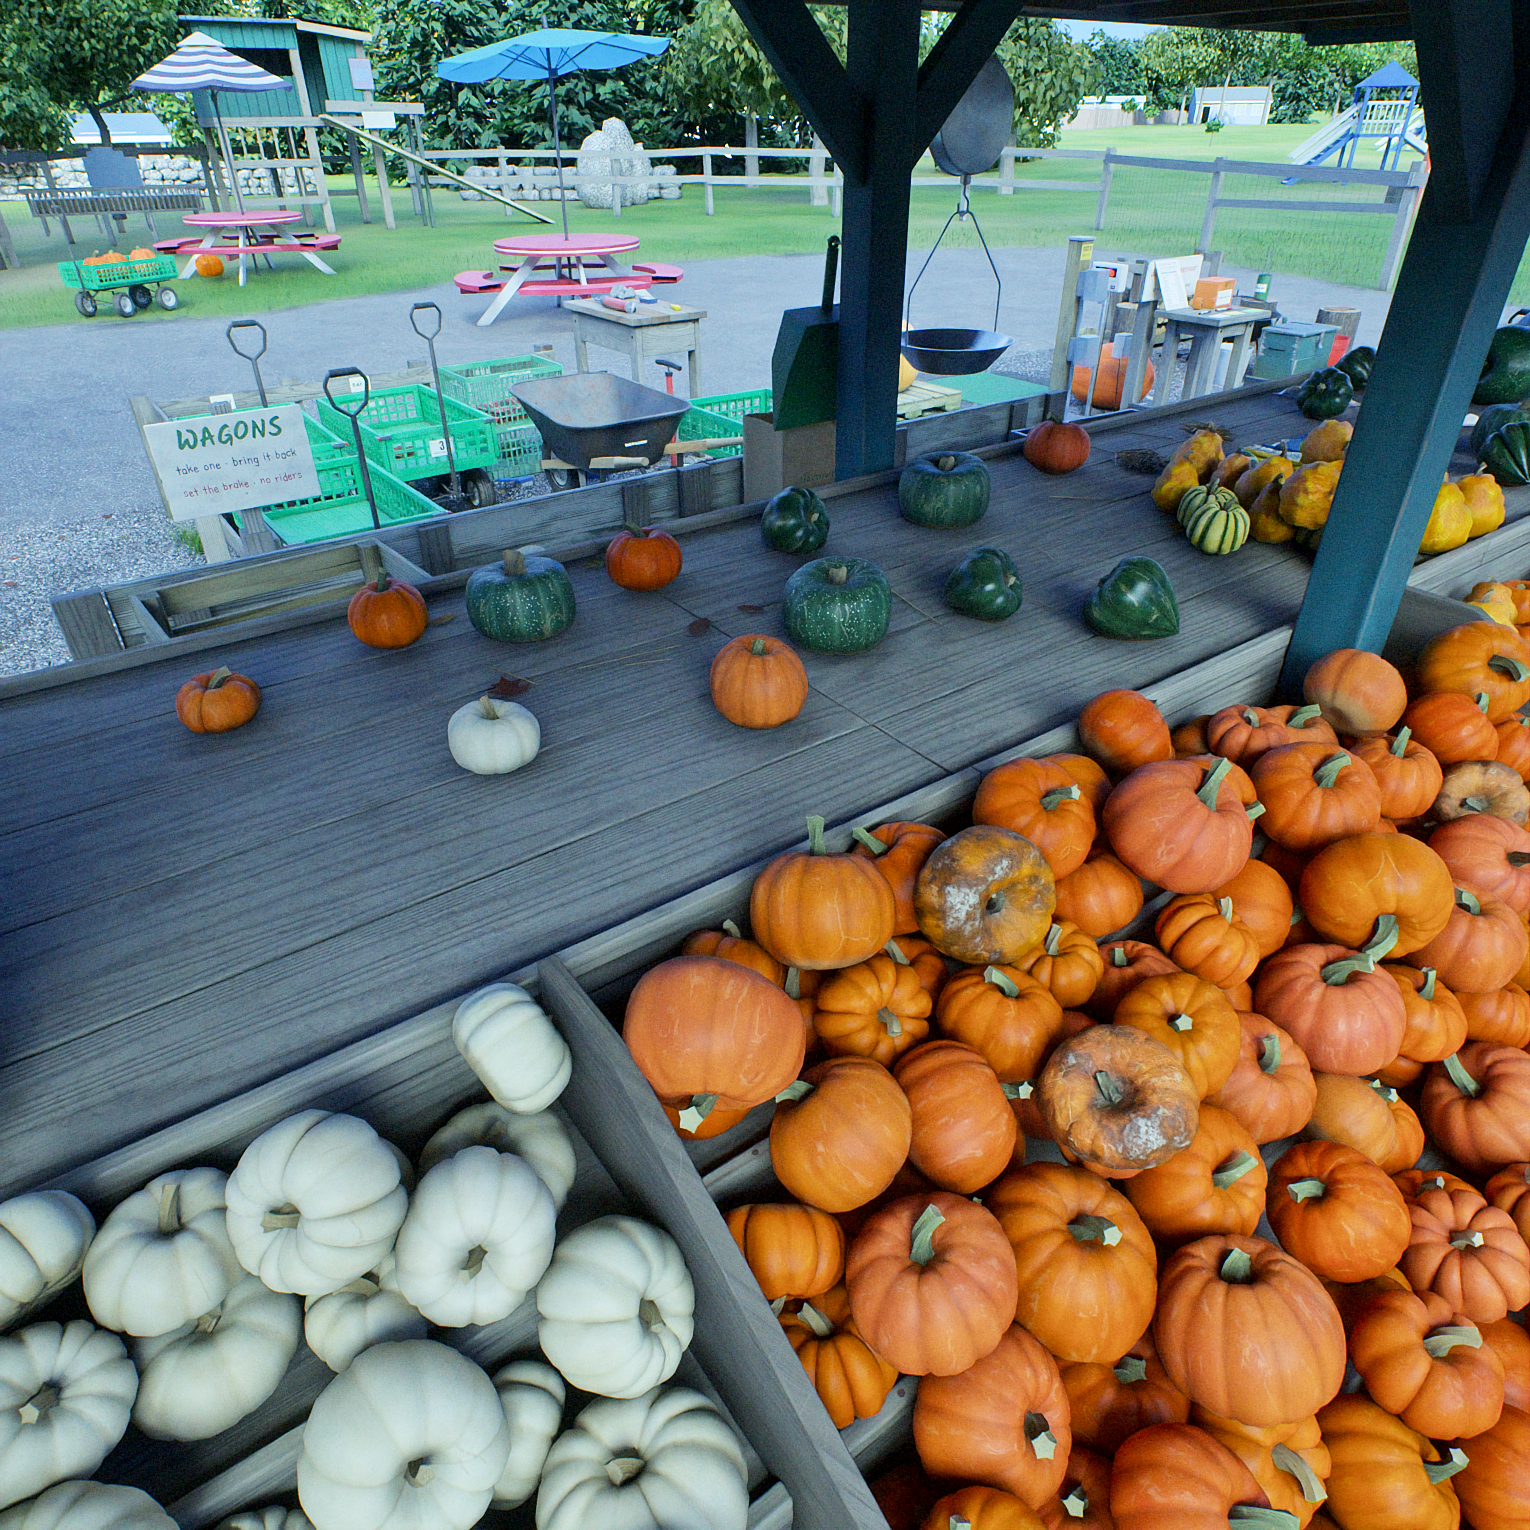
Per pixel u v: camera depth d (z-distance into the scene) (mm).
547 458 5502
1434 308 1139
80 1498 559
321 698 1304
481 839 1044
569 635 1458
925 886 888
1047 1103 807
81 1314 726
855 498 1972
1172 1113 764
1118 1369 794
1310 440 1823
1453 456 2181
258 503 3368
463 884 986
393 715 1265
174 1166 721
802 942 844
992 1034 856
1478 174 1047
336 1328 678
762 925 868
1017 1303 755
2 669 3955
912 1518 718
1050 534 1794
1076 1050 811
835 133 1695
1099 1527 704
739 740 1206
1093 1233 756
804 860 868
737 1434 752
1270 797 1094
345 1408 602
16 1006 851
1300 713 1280
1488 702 1225
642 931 896
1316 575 1345
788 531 1653
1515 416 2094
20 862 1018
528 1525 704
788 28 1572
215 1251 649
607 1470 650
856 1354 725
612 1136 789
